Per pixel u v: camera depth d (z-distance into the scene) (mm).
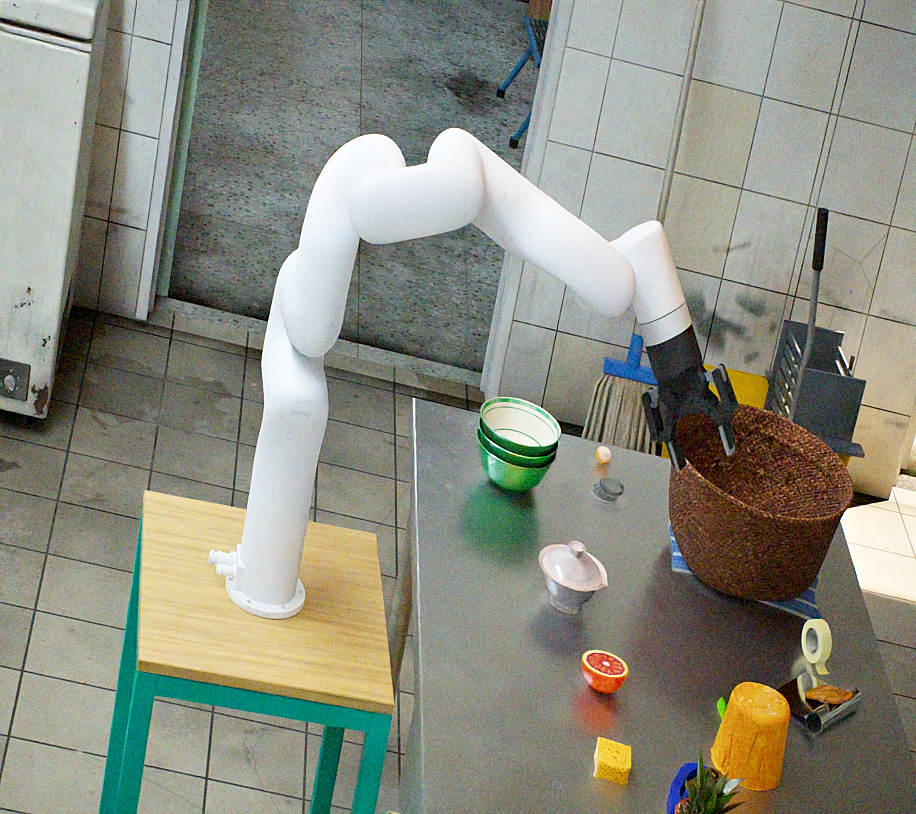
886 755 3759
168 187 6211
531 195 3479
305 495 3627
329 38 8217
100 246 6201
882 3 6024
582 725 3619
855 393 5906
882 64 6077
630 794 3508
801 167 6166
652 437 3619
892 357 6351
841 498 4069
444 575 3863
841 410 5919
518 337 6311
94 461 5667
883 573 6163
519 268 6253
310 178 7255
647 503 4215
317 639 3649
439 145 3443
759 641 3937
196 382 6086
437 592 3817
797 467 4178
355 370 6345
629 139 6131
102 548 5381
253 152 7305
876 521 6379
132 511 5533
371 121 7724
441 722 3536
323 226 3483
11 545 5305
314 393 3556
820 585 4133
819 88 6095
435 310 6745
